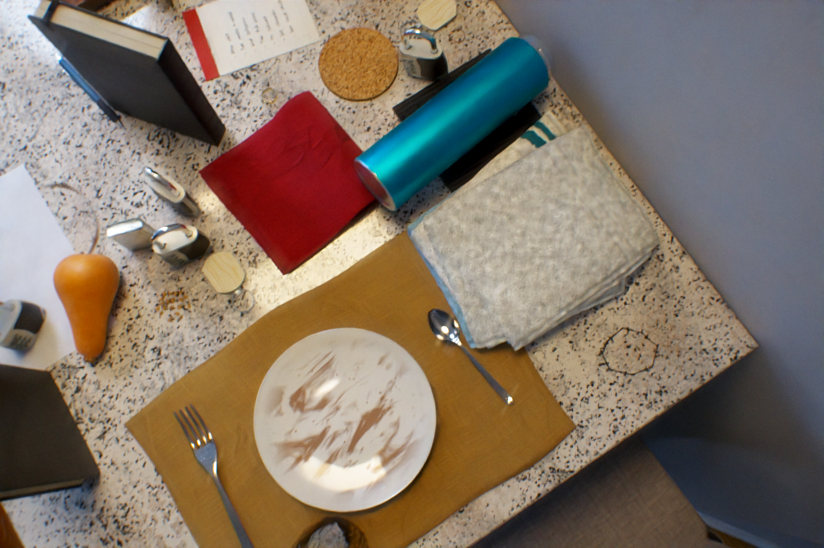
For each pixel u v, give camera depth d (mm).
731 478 1143
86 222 850
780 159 602
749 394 911
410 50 826
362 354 802
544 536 1016
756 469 1031
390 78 878
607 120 829
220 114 877
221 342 819
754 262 727
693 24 602
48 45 899
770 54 544
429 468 784
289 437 786
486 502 779
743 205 687
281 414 790
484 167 817
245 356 812
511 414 795
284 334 817
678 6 605
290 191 849
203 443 793
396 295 825
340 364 803
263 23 901
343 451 784
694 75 640
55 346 819
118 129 875
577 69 823
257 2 907
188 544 773
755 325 798
